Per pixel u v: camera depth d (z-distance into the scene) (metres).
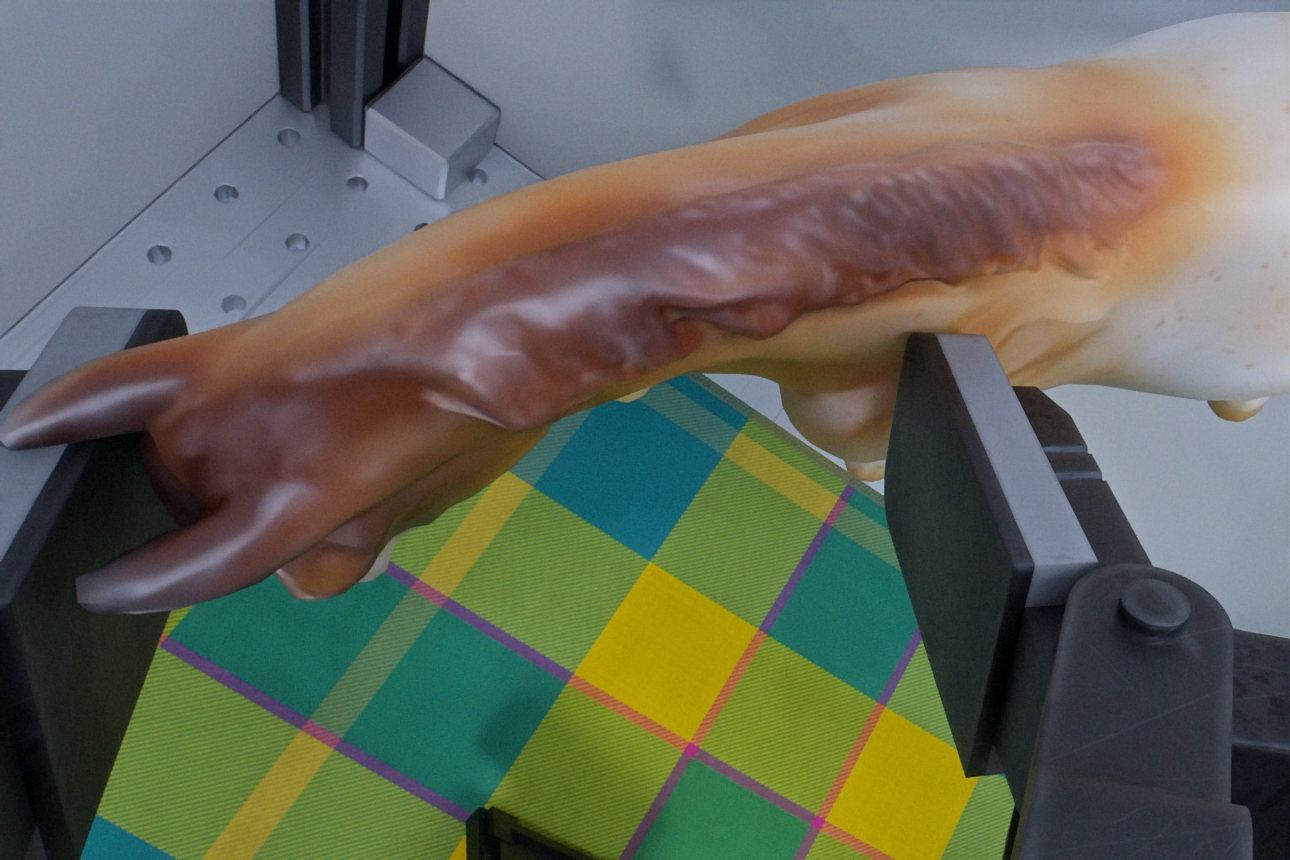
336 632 0.333
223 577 0.076
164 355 0.079
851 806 0.393
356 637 0.335
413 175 0.383
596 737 0.360
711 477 0.408
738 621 0.395
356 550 0.090
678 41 0.331
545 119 0.385
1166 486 0.415
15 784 0.067
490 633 0.354
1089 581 0.090
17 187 0.278
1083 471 0.111
